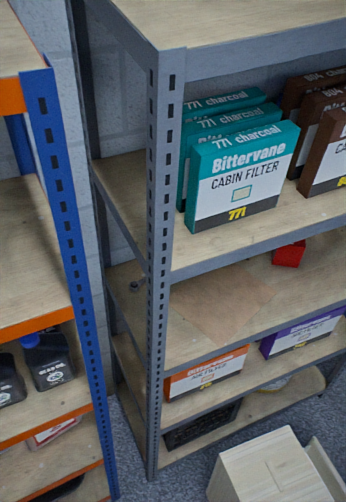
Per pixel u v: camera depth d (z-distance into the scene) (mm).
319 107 918
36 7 816
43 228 915
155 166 638
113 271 1393
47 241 890
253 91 930
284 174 914
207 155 774
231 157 805
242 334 1251
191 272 880
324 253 1480
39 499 1717
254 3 630
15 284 813
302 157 1010
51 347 1006
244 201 917
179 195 932
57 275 831
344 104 946
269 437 1538
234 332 1253
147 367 1156
